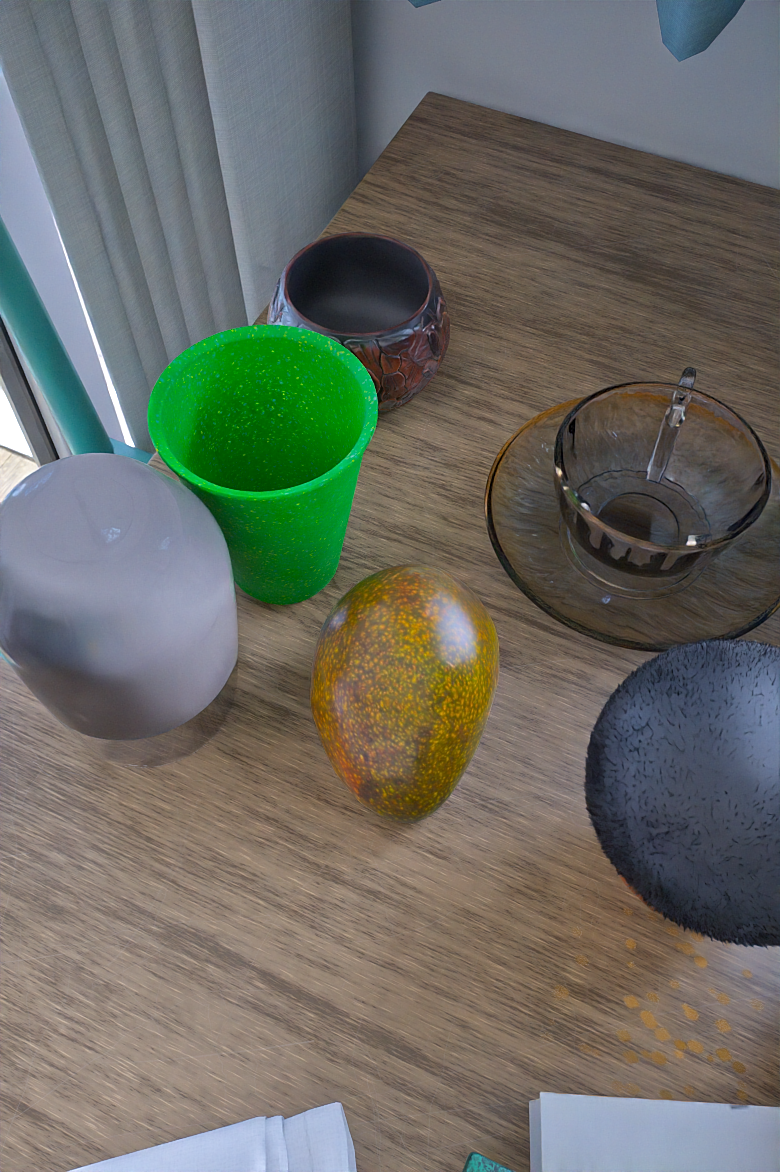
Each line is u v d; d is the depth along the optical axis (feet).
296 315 1.533
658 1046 1.184
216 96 1.827
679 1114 1.064
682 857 0.954
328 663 1.221
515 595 1.507
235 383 1.355
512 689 1.425
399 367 1.557
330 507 1.268
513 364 1.755
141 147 2.134
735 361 1.766
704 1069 1.172
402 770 1.207
